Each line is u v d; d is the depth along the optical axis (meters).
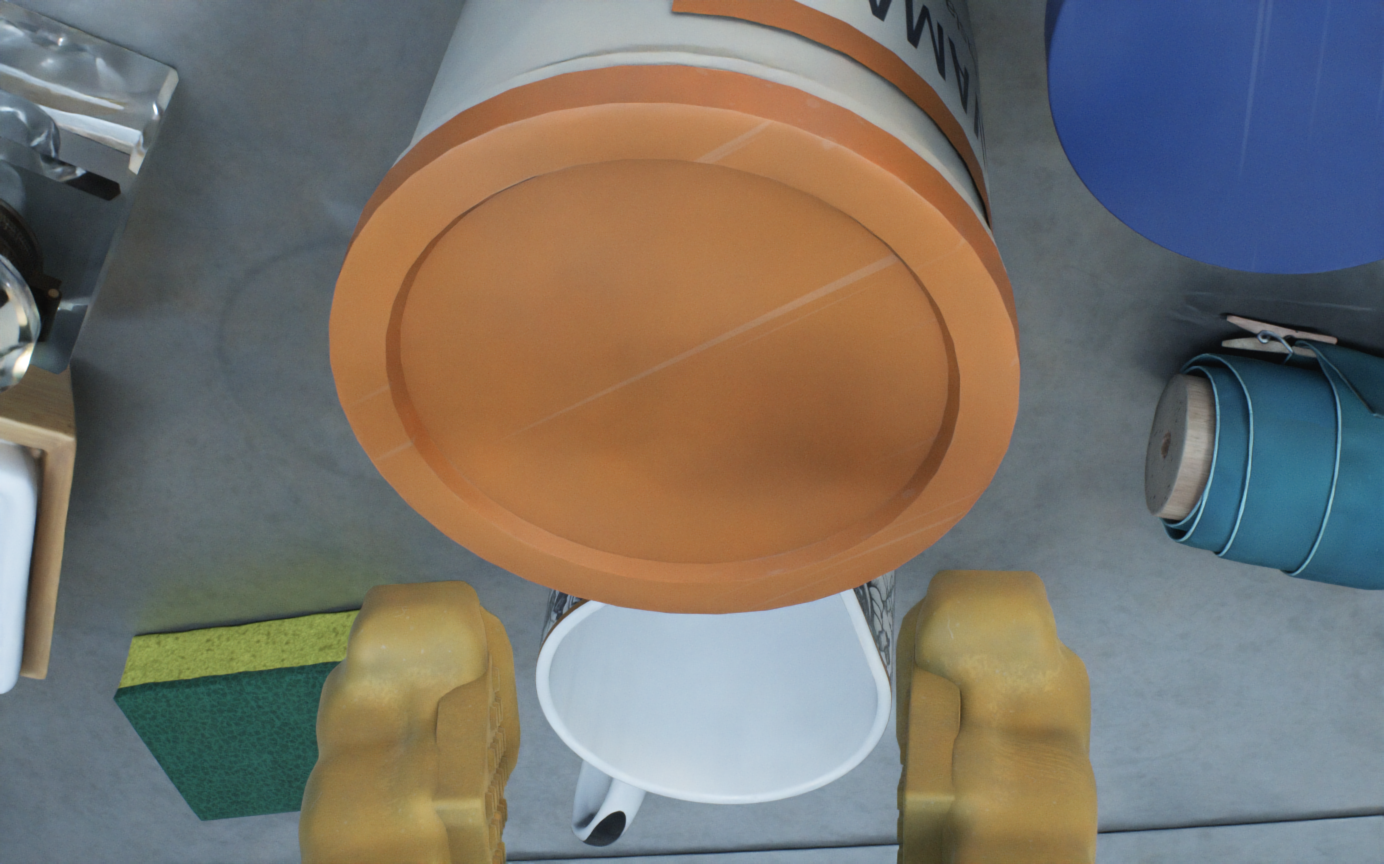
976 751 0.232
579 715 0.490
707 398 0.382
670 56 0.347
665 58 0.347
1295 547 0.479
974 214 0.358
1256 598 0.562
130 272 0.518
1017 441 0.531
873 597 0.466
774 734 0.505
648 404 0.384
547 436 0.392
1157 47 0.347
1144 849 0.627
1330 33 0.342
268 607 0.599
